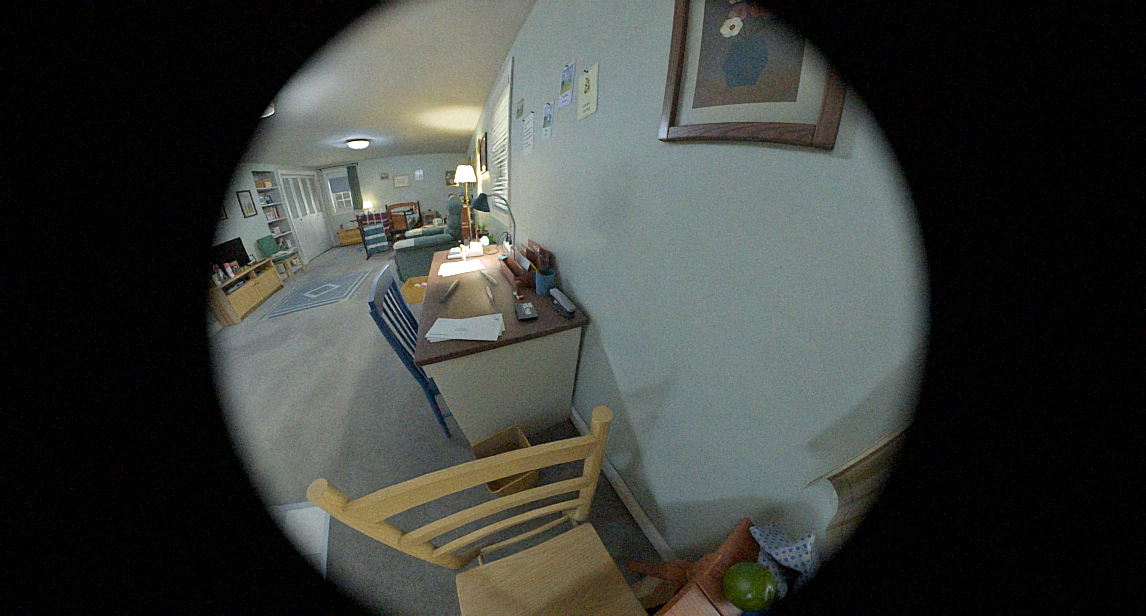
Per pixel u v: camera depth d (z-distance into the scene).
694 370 0.416
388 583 0.370
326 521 0.456
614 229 0.560
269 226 2.200
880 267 0.125
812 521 0.180
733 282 0.312
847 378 0.169
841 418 0.172
